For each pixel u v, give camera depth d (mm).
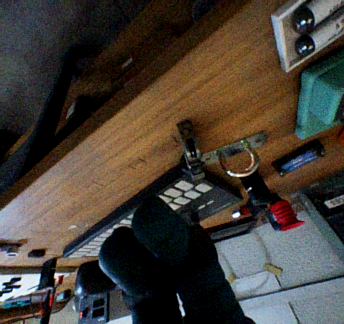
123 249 53
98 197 254
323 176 378
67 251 361
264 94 172
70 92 805
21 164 394
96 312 549
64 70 677
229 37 126
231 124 195
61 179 207
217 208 336
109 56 726
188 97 157
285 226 341
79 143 174
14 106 989
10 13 707
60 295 732
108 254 52
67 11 737
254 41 132
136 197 264
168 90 148
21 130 1111
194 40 132
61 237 337
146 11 640
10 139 1144
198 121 182
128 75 649
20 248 325
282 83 167
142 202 58
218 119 185
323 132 246
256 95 171
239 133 210
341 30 122
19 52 809
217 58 136
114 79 682
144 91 145
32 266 437
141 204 56
